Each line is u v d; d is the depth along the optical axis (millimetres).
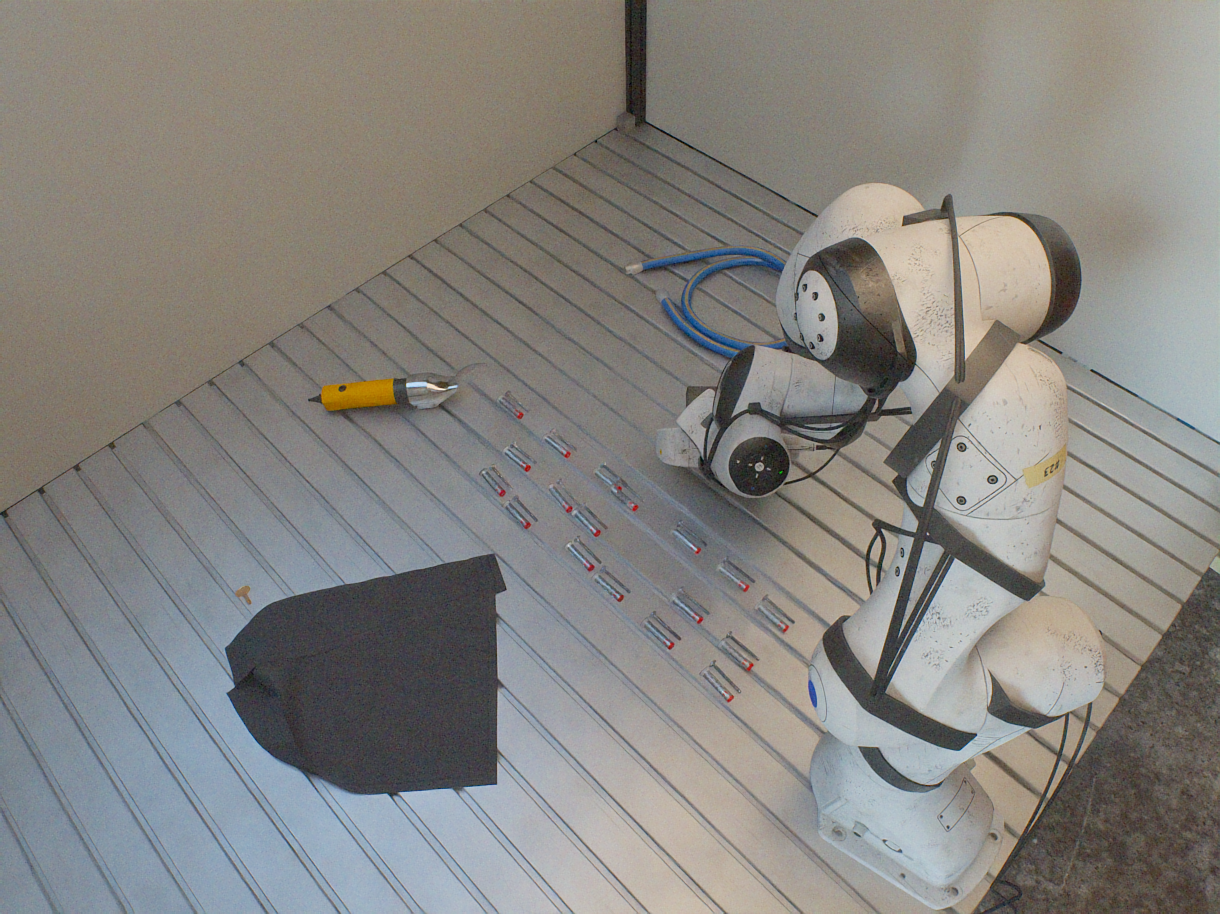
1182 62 1032
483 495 1281
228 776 1053
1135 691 1812
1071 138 1188
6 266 1094
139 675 1132
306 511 1274
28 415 1233
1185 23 1005
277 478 1310
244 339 1434
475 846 998
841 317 621
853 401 976
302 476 1316
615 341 1451
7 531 1270
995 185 1316
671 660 1136
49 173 1068
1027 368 591
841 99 1427
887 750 833
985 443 597
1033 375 588
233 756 1079
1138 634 1121
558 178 1710
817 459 1299
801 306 657
